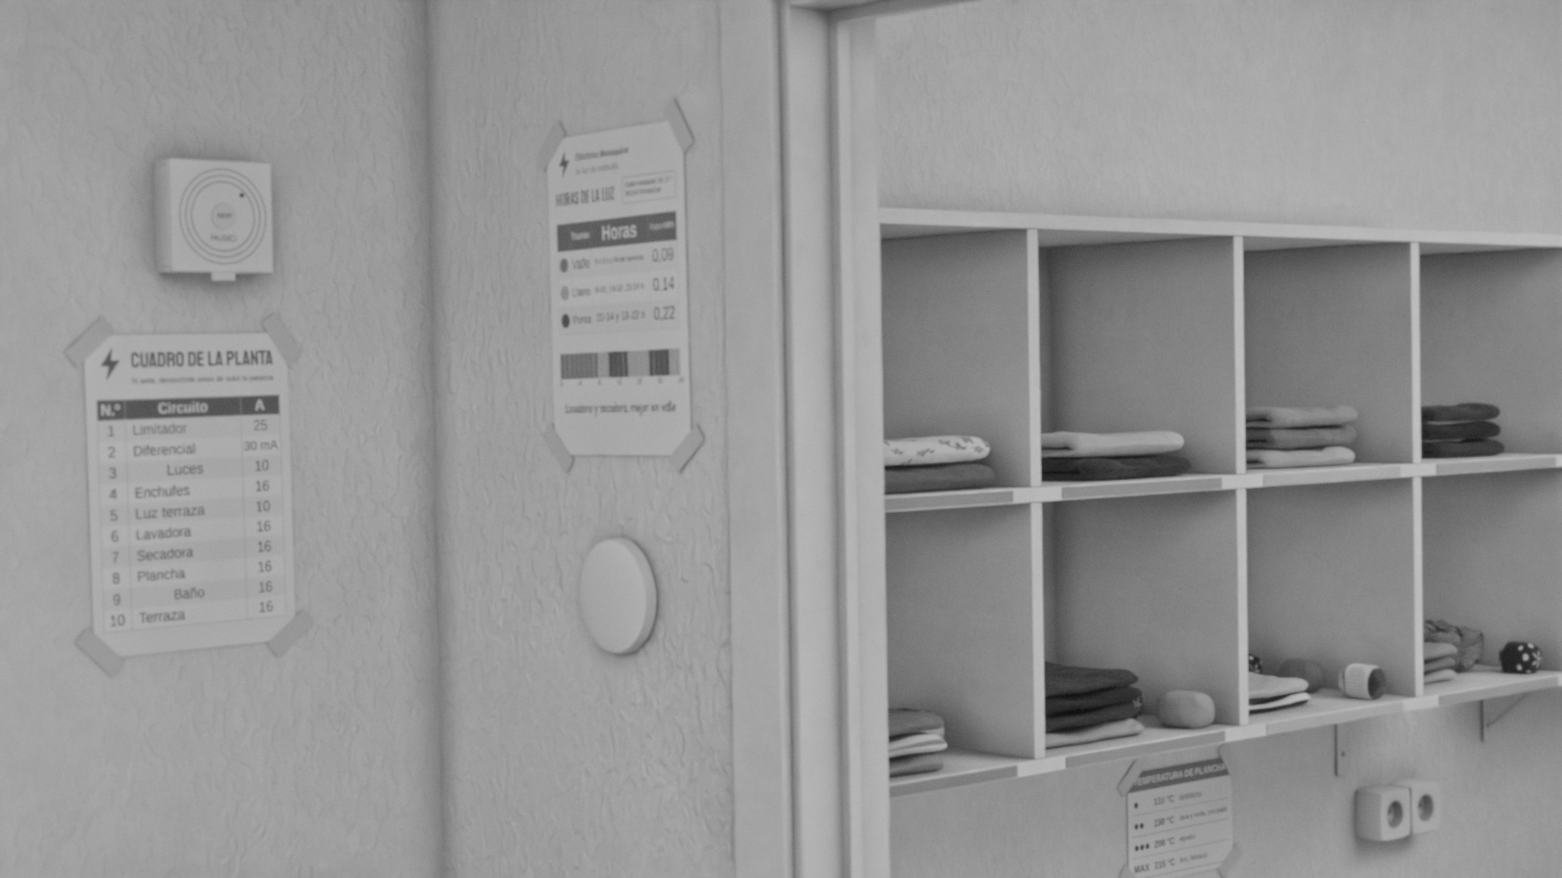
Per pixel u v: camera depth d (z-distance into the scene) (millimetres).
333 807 2460
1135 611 3019
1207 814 3322
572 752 2361
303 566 2435
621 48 2267
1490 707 3740
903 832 2963
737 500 2140
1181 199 3278
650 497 2255
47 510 2264
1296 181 3434
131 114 2313
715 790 2195
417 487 2519
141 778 2327
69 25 2273
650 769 2267
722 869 2191
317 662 2446
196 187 2317
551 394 2369
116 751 2310
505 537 2436
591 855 2342
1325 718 3000
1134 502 3014
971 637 2746
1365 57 3532
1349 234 3023
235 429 2384
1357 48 3520
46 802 2267
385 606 2496
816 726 2116
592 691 2333
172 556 2343
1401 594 3135
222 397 2375
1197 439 2936
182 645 2351
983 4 3036
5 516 2239
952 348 2755
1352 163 3515
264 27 2402
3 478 2237
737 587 2144
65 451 2275
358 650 2476
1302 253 3236
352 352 2468
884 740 2167
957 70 3008
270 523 2410
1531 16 3799
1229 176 3341
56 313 2268
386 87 2490
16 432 2244
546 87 2359
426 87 2520
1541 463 3294
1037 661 2679
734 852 2178
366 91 2476
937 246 2768
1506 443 3409
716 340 2174
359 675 2477
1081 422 3077
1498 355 3414
